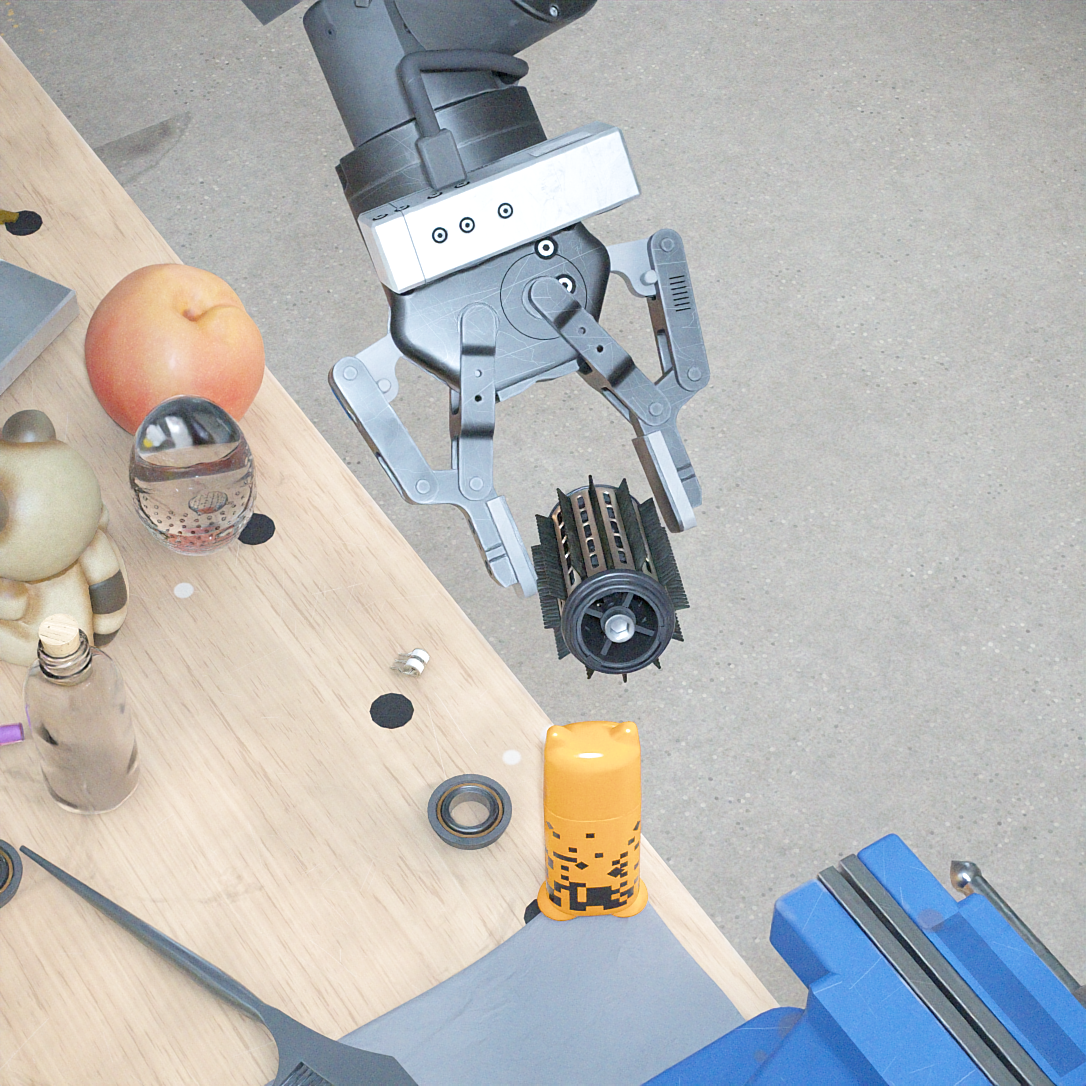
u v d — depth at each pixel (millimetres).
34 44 2703
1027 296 2453
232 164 2576
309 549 1087
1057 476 2297
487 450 867
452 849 985
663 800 2059
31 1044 928
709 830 2039
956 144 2602
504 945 955
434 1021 933
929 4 2756
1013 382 2375
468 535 2246
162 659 1047
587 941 957
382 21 846
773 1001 942
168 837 988
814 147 2598
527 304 870
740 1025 919
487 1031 931
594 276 875
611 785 894
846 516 2263
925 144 2601
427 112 794
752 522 2258
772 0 2760
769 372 2383
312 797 1001
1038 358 2397
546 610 844
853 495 2280
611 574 820
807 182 2562
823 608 2193
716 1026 932
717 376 2379
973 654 2160
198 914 965
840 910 822
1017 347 2406
